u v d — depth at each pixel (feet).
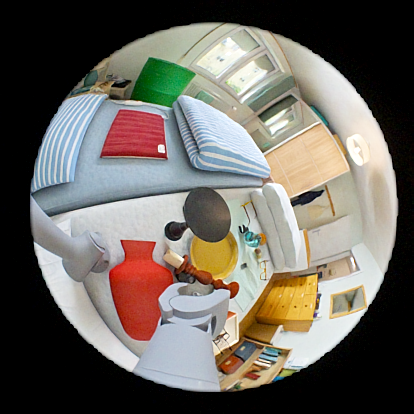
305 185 5.501
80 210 0.579
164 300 0.318
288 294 3.981
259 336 2.365
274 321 2.891
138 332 0.379
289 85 3.169
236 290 1.053
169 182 1.437
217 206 0.642
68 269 0.172
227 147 1.683
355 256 2.875
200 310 0.295
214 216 0.601
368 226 2.225
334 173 3.855
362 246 2.742
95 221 0.674
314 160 4.690
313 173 4.947
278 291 4.670
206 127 1.530
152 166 1.311
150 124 1.372
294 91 3.874
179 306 0.300
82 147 0.591
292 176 6.028
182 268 0.932
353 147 1.812
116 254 0.736
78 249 0.270
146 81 1.375
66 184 0.433
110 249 0.710
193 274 1.004
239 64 2.490
